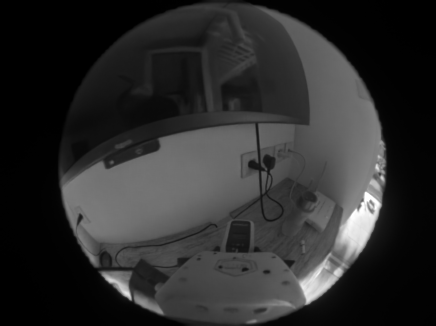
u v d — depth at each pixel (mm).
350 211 150
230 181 294
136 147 64
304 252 130
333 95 143
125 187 152
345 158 183
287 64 107
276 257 62
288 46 85
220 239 247
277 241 206
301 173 424
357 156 120
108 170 119
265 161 317
